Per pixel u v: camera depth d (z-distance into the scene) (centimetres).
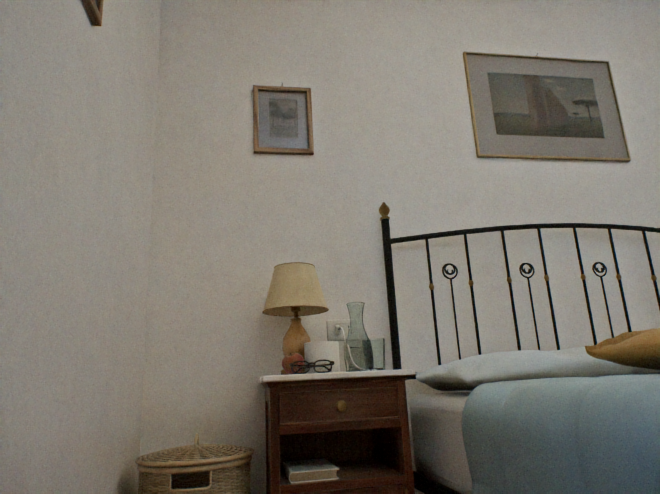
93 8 109.4
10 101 74.1
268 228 190.9
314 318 184.5
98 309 118.0
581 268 202.8
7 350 72.8
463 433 117.1
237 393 173.2
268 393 147.4
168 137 194.2
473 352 190.8
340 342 183.6
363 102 212.5
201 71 204.1
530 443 88.3
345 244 194.1
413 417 167.6
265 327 180.7
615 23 247.9
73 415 100.6
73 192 101.2
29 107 80.6
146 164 176.7
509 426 96.3
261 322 181.0
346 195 199.7
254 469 167.6
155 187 188.1
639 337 113.6
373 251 195.2
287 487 134.5
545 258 206.6
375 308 189.2
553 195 215.4
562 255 208.2
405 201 203.2
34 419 82.0
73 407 100.6
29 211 80.4
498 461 101.2
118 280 136.8
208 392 171.8
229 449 142.4
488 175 212.8
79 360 104.3
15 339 75.3
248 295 182.8
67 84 98.0
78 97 104.5
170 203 187.3
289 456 169.3
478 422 108.9
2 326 71.3
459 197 207.7
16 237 75.8
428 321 191.2
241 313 180.7
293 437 171.2
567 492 79.7
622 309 206.0
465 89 222.8
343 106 210.4
